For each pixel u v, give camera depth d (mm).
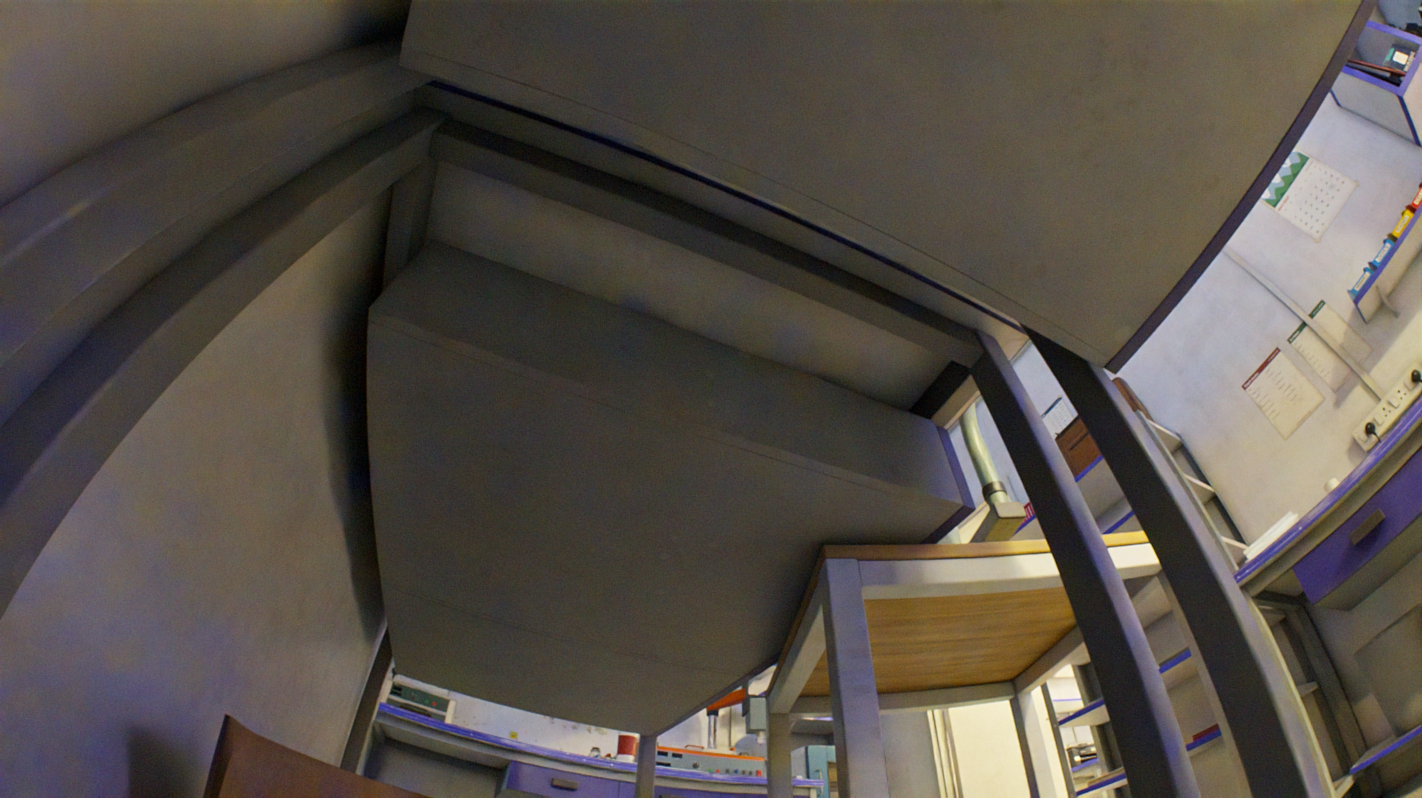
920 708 737
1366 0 171
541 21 248
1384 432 953
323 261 369
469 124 426
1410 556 710
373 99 278
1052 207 305
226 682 318
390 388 408
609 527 512
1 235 76
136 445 195
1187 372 1811
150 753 197
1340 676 835
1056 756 2352
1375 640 663
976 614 587
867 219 318
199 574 274
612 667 747
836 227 322
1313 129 1338
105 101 118
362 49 270
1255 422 1455
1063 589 561
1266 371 1456
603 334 454
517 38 253
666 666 735
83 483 125
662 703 853
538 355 404
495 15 245
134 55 122
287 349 353
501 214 480
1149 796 202
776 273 471
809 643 555
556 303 458
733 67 265
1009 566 490
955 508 490
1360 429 1030
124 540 189
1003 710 2522
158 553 223
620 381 421
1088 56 245
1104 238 315
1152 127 265
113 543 180
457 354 386
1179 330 1899
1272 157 262
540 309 443
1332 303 1229
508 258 509
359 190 312
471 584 604
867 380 595
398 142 348
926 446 533
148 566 213
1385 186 1028
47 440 106
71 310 134
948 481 504
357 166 306
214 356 258
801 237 493
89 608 157
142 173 125
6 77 67
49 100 90
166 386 174
